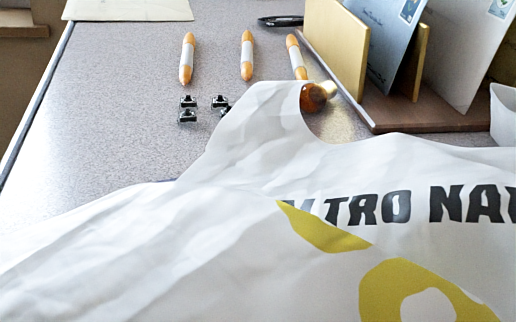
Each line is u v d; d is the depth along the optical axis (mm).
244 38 599
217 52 590
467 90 439
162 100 473
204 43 616
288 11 750
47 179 356
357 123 443
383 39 490
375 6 518
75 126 424
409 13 456
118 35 632
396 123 424
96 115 443
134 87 497
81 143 400
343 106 472
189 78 502
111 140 406
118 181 356
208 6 761
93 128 422
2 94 1705
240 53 590
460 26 463
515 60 461
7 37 1636
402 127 423
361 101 455
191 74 530
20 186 348
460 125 429
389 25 484
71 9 704
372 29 515
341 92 493
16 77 1688
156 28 661
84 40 611
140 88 495
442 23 489
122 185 352
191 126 430
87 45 596
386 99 466
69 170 367
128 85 501
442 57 479
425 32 436
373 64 501
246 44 581
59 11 1622
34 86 1706
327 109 466
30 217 319
